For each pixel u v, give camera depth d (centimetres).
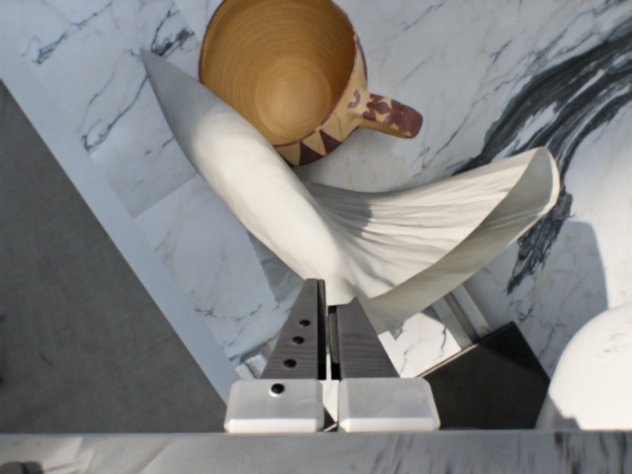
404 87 37.4
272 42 34.6
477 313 36.5
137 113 39.4
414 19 36.6
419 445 6.5
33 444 6.6
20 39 39.2
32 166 118.3
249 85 36.2
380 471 6.2
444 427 37.5
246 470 6.2
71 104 39.7
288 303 40.7
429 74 37.1
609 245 37.9
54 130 40.4
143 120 39.4
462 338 36.9
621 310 18.5
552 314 39.1
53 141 40.6
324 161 38.7
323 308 11.3
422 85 37.3
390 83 37.4
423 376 37.0
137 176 40.1
